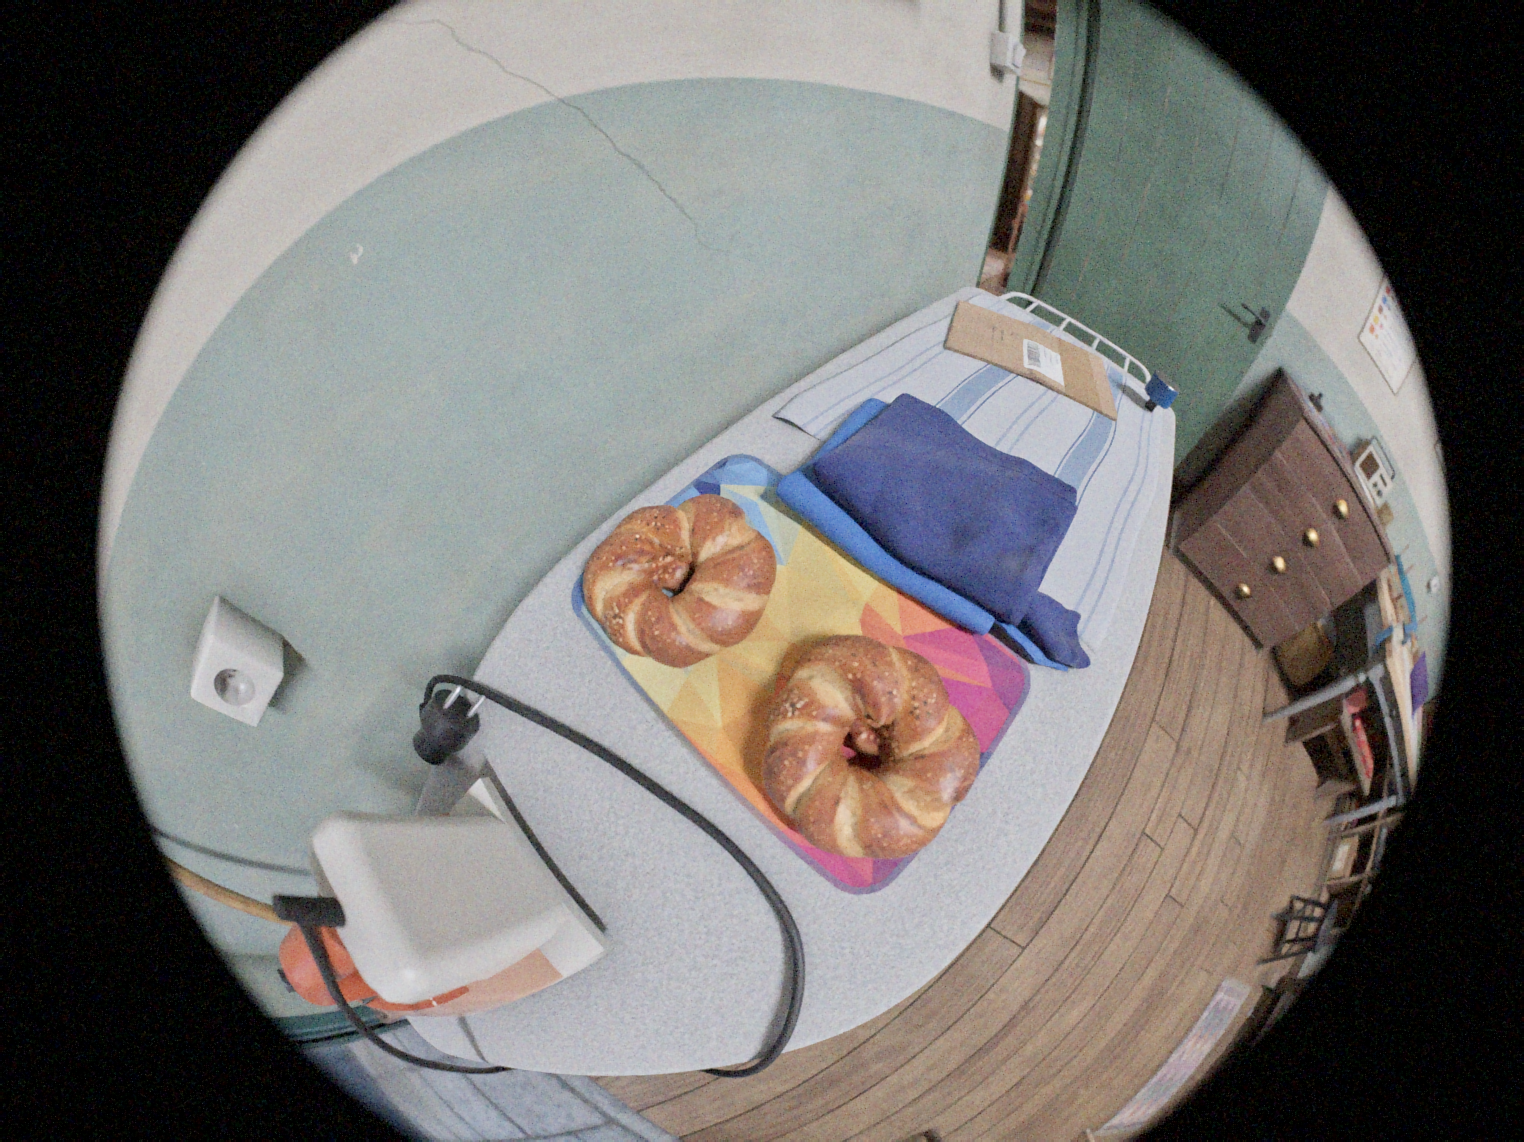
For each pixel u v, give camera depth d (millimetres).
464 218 123
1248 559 835
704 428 409
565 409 272
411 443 187
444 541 248
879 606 232
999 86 249
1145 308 838
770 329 379
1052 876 739
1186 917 506
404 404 168
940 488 250
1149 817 755
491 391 215
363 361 129
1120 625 215
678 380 340
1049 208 851
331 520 157
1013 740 190
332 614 182
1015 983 582
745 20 98
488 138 94
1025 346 365
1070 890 704
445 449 211
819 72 166
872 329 519
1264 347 556
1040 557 221
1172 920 525
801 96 183
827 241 339
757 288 328
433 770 187
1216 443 992
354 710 226
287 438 106
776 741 176
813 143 232
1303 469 480
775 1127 355
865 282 432
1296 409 445
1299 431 444
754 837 176
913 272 489
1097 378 345
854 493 232
